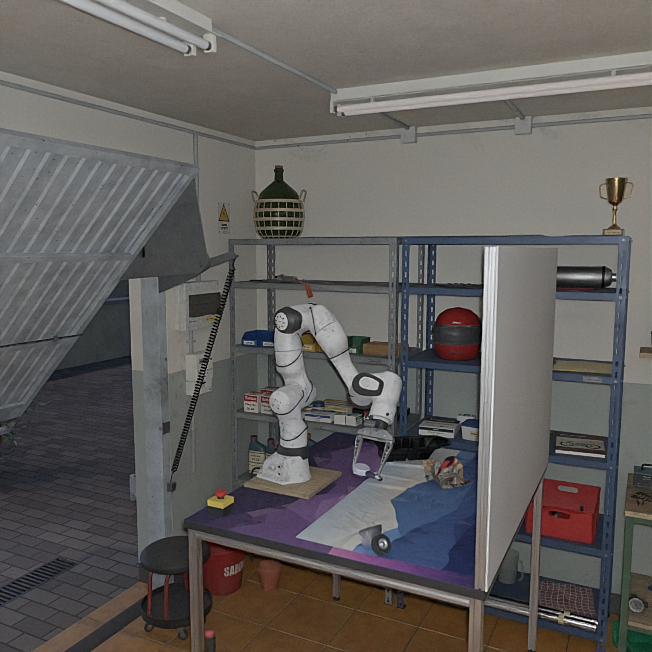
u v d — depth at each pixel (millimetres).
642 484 2950
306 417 3478
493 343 1694
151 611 3036
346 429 3348
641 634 3014
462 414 3410
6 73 2407
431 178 3454
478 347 3164
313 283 3453
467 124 3338
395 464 2809
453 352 3117
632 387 3115
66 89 2654
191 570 2267
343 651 2954
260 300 4026
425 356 3271
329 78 2482
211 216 3575
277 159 3866
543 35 1981
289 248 3893
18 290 2845
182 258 3105
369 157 3600
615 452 2765
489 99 2435
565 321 3222
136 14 1562
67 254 2853
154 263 3187
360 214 3661
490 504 1749
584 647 2987
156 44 2073
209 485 3696
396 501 2408
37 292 2969
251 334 3702
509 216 3291
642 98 2802
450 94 2428
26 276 2809
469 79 2401
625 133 3014
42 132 2562
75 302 3257
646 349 2992
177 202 3083
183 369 3430
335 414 3409
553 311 2724
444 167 3416
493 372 1702
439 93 2523
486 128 3275
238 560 3430
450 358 3144
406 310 3126
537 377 2410
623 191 2674
